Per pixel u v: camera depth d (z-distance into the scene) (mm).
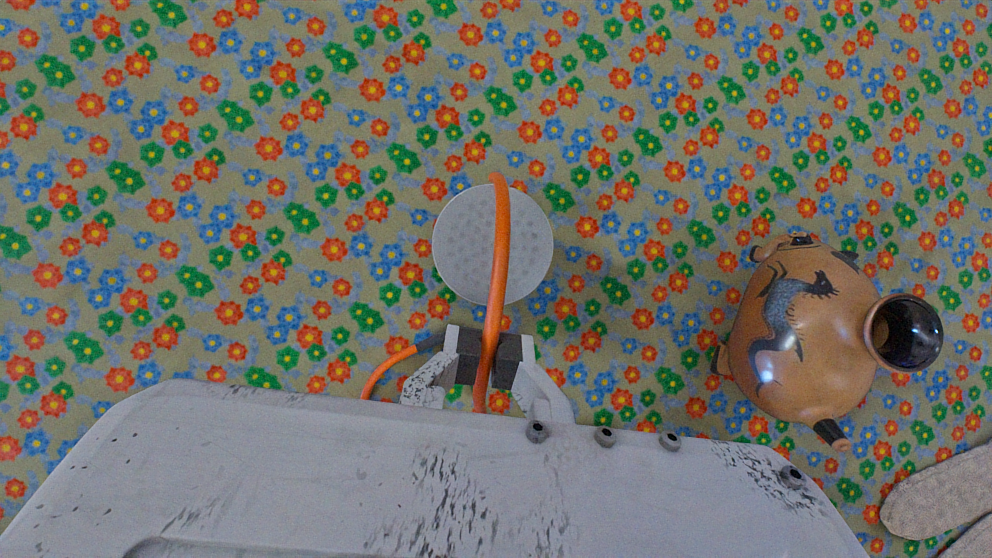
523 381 143
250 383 292
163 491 81
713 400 331
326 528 81
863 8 347
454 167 308
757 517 100
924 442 354
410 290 304
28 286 275
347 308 299
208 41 288
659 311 326
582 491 97
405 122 304
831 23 343
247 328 291
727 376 333
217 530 78
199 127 288
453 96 308
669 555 89
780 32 338
